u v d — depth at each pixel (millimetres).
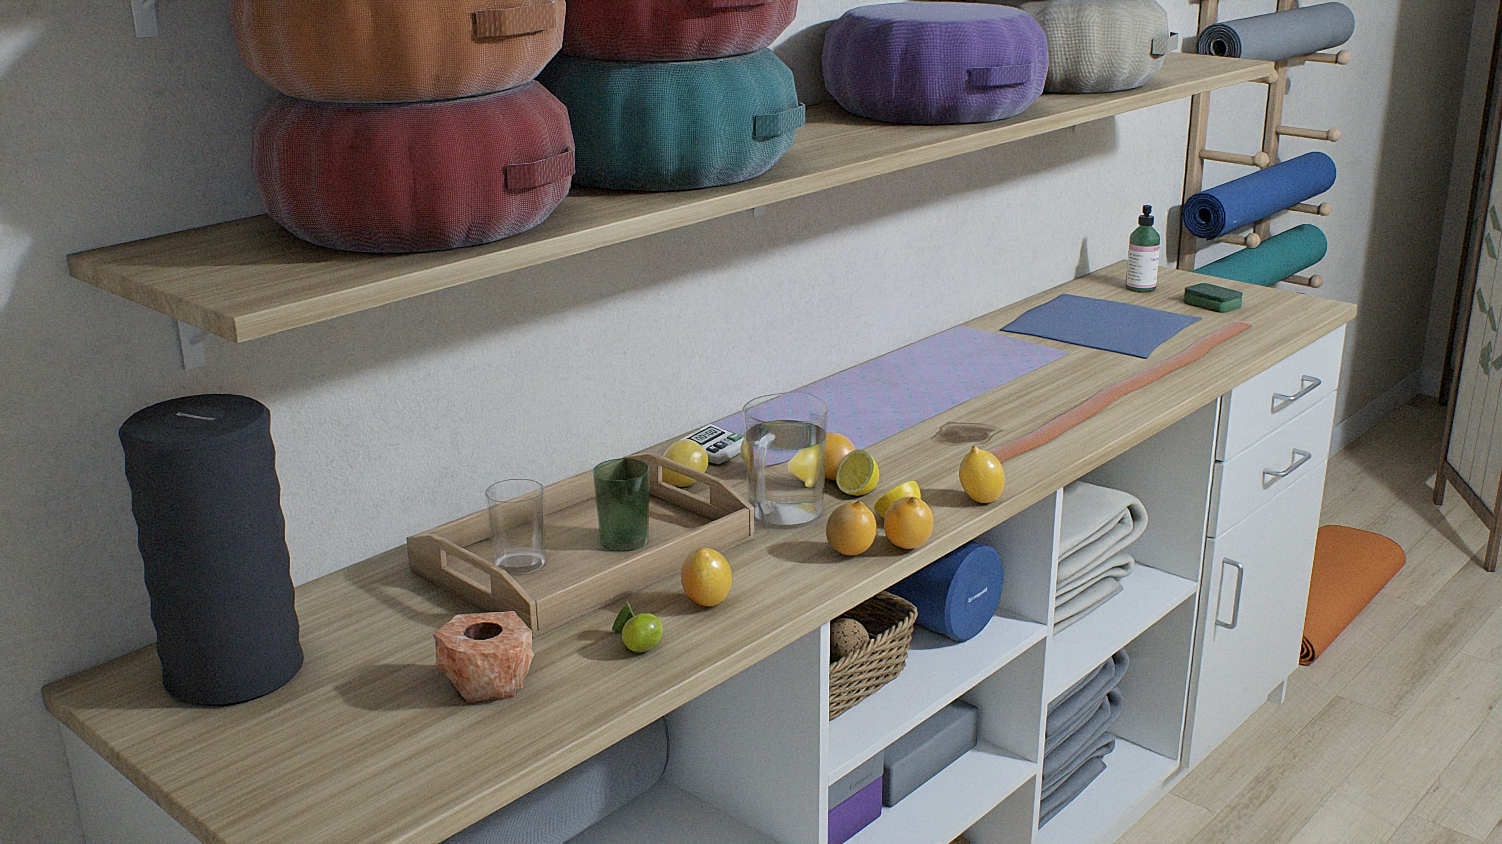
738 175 1747
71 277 1515
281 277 1407
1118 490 2613
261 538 1521
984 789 2292
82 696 1571
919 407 2355
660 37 1652
